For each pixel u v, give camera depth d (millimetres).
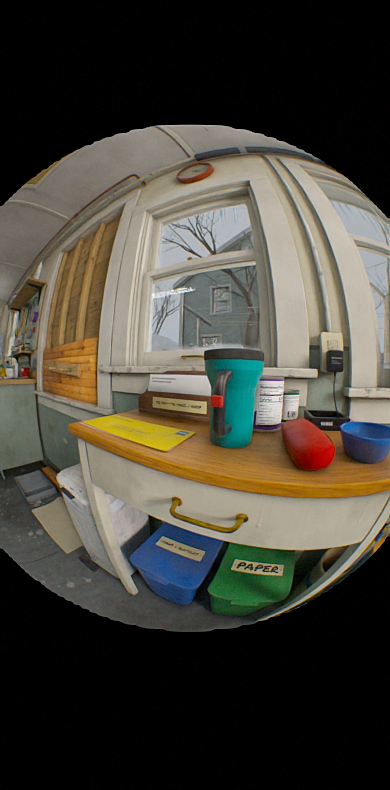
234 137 300
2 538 277
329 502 146
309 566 395
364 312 369
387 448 132
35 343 1310
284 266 476
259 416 355
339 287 416
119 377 781
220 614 254
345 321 418
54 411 1148
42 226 941
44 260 1479
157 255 817
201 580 310
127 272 765
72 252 1225
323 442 179
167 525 572
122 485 288
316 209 383
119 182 703
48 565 346
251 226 597
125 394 789
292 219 453
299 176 365
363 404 384
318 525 148
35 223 850
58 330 1224
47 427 1243
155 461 238
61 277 1269
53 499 935
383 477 110
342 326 424
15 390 1122
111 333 803
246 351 254
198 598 380
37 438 1296
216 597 240
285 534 167
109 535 357
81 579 364
